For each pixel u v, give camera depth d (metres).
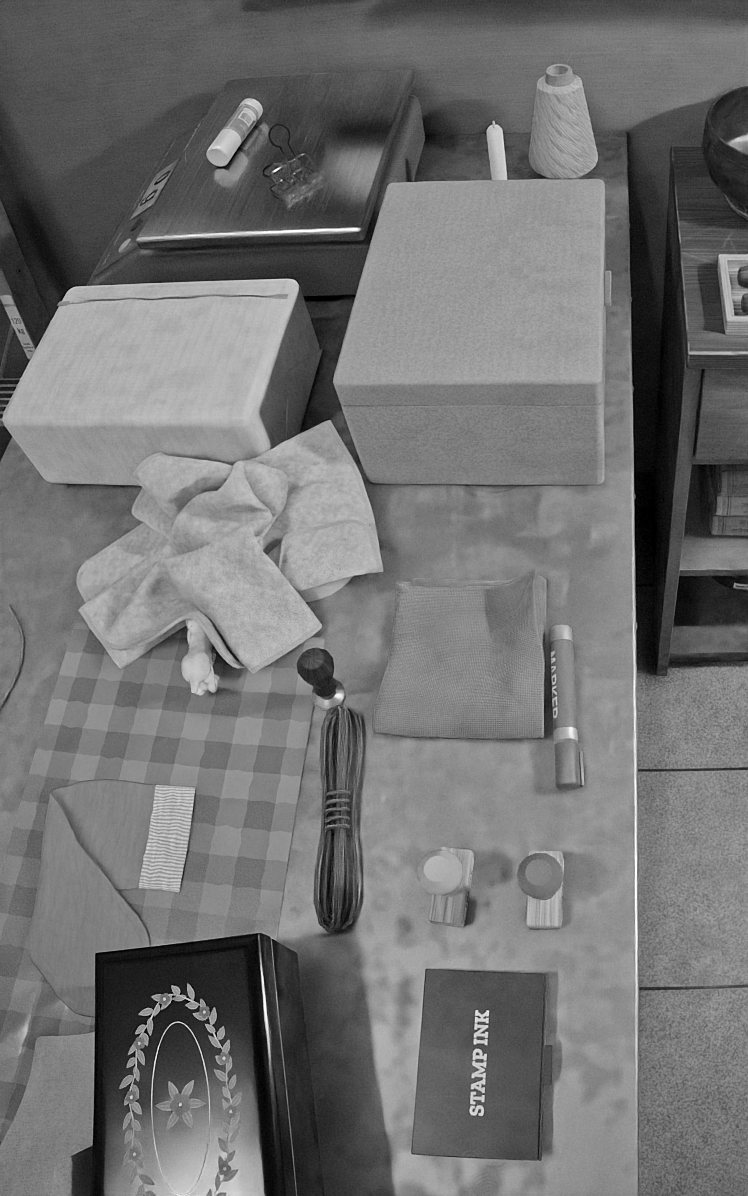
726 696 1.477
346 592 0.696
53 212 1.185
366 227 0.826
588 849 0.568
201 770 0.597
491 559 0.715
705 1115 1.058
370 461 0.736
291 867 0.557
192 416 0.688
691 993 1.171
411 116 0.992
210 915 0.531
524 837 0.574
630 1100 0.464
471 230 0.775
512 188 0.813
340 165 0.879
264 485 0.693
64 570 0.705
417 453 0.727
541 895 0.496
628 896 0.547
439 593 0.688
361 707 0.634
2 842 0.554
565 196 0.804
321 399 0.825
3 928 0.514
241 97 0.977
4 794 0.577
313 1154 0.420
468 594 0.688
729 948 1.212
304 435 0.725
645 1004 1.162
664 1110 1.064
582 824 0.579
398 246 0.763
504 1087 0.459
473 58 1.026
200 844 0.562
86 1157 0.382
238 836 0.568
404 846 0.569
